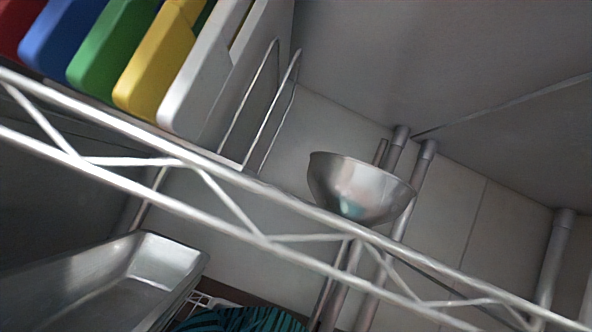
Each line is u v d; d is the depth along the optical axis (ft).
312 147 2.353
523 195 2.619
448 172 2.538
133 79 0.519
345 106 2.395
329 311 2.038
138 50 0.525
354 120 2.438
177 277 1.521
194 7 0.595
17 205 1.075
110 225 1.821
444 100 1.644
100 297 1.215
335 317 2.018
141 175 2.114
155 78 0.570
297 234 2.262
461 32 1.117
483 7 0.973
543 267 2.442
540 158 1.815
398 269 2.372
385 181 0.946
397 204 0.994
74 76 0.506
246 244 2.190
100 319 1.089
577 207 2.337
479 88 1.402
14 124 0.928
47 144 1.086
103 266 1.217
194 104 0.592
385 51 1.441
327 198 1.068
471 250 2.503
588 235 2.391
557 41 0.977
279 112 2.336
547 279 2.370
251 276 2.173
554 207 2.572
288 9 1.048
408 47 1.336
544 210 2.666
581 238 2.432
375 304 2.071
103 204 1.637
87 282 1.135
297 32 1.621
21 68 0.873
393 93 1.824
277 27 1.004
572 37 0.940
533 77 1.181
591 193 1.981
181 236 2.119
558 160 1.742
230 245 2.170
